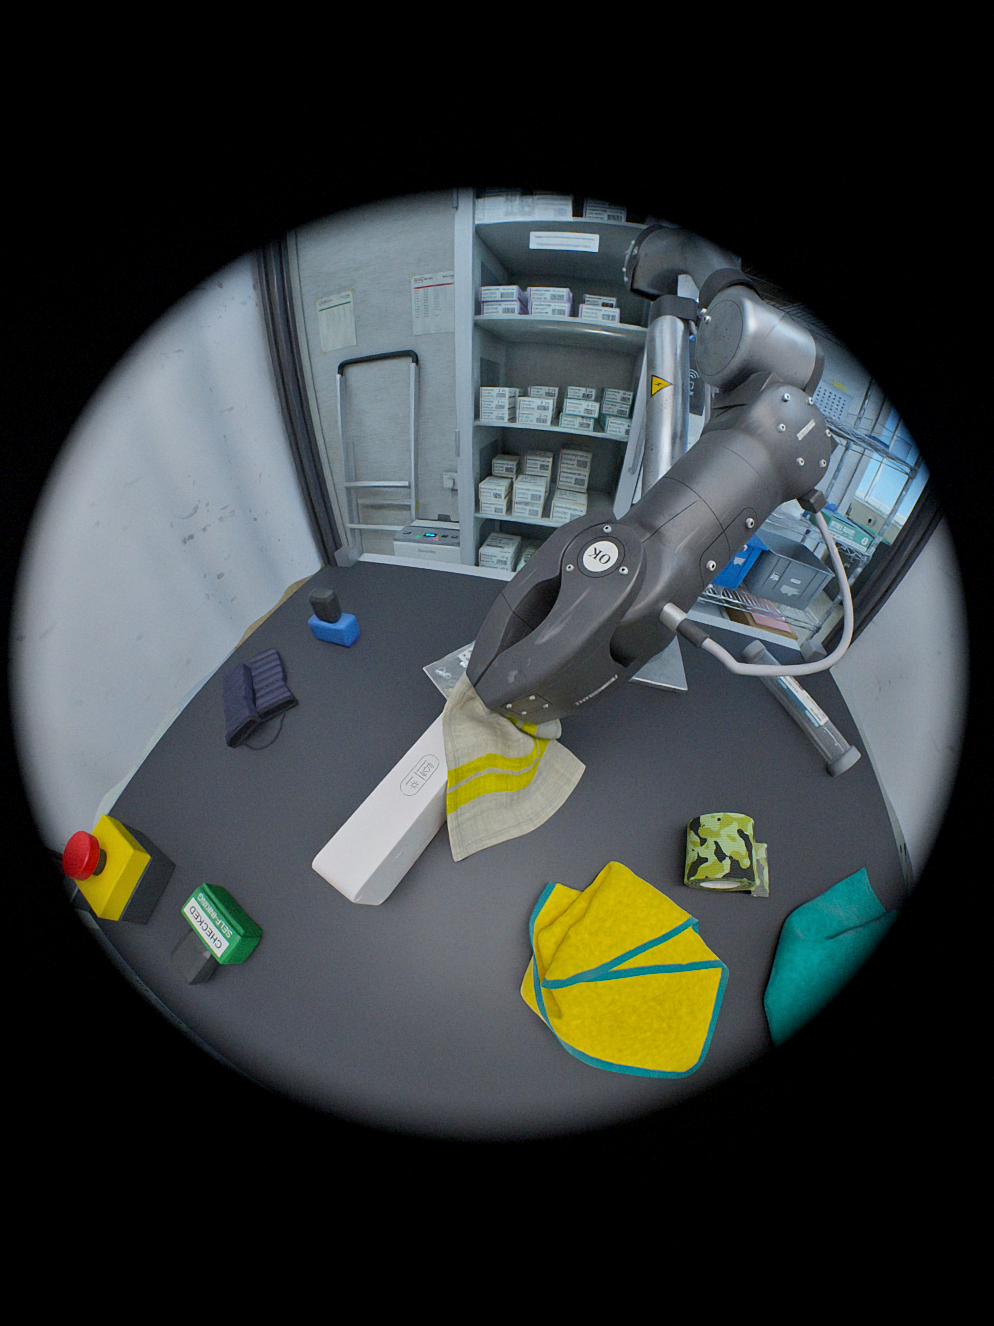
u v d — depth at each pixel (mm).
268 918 176
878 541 676
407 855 195
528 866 220
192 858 195
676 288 169
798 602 1054
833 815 220
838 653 114
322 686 335
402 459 1476
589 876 213
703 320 120
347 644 369
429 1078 112
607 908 178
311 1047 116
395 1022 139
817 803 232
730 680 351
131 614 229
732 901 186
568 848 229
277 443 344
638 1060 113
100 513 166
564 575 156
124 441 162
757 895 185
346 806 247
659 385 224
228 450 289
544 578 163
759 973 141
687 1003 137
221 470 285
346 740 291
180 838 204
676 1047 114
